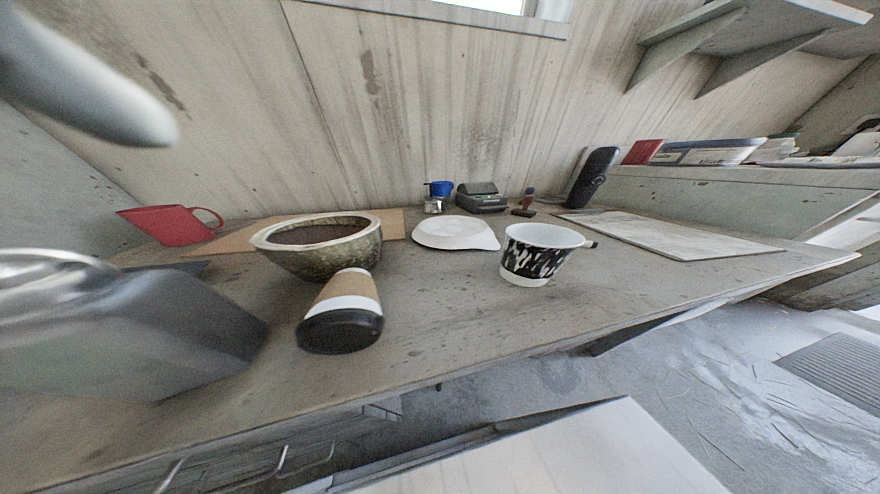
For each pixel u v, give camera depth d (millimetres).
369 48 385
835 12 401
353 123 464
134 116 53
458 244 310
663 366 707
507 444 137
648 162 573
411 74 428
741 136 838
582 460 129
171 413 120
